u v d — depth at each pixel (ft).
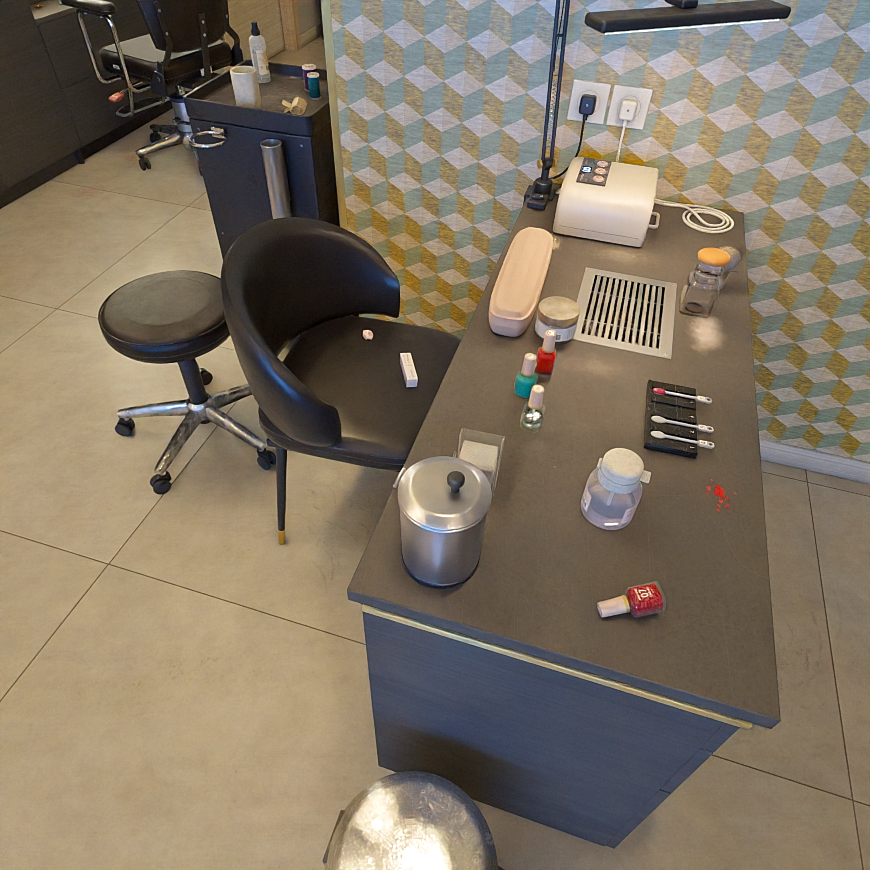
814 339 5.458
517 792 3.707
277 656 4.896
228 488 6.034
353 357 4.978
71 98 10.270
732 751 4.507
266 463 6.095
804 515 5.997
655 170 4.576
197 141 5.825
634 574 2.607
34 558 5.446
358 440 4.406
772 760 4.473
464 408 3.273
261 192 5.993
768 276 5.204
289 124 5.427
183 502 5.904
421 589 2.531
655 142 4.768
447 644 2.670
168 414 6.285
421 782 3.197
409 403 4.643
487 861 2.979
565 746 3.033
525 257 3.941
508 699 2.863
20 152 9.629
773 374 5.803
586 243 4.493
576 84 4.634
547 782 3.443
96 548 5.531
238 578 5.361
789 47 4.148
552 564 2.630
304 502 5.941
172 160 11.077
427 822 3.037
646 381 3.461
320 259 4.912
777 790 4.341
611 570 2.617
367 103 5.215
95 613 5.107
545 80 4.703
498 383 3.417
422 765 3.899
